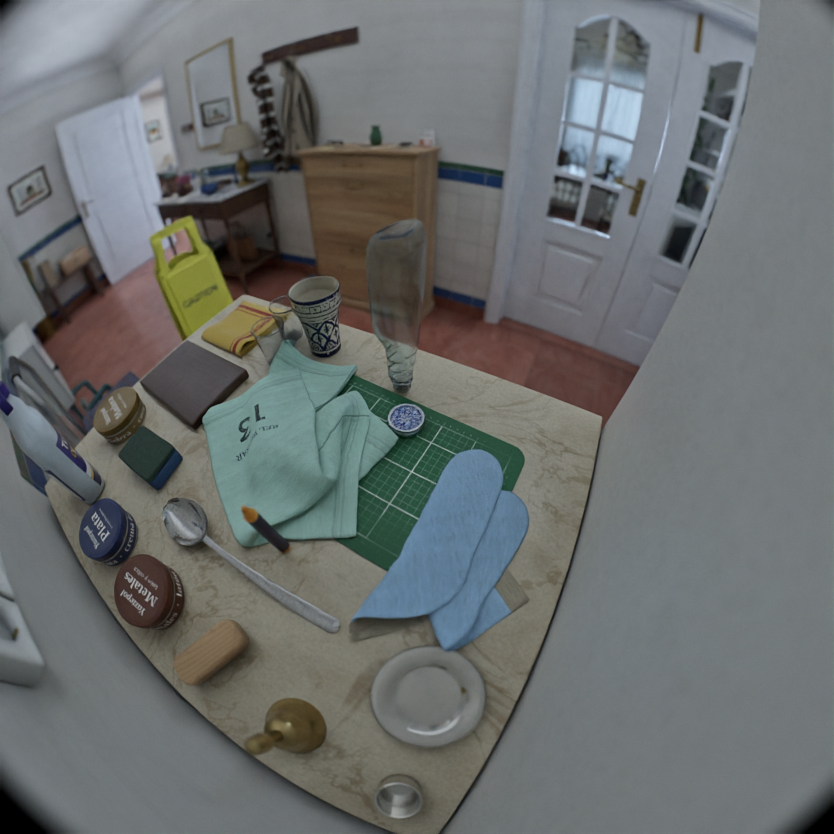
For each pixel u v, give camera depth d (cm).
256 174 203.4
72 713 8.0
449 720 22.8
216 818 8.1
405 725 22.2
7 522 18.6
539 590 32.3
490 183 150.9
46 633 12.7
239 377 50.1
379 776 18.7
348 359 55.3
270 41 119.9
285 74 124.0
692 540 14.3
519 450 44.1
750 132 13.2
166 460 38.1
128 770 7.3
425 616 30.6
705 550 12.7
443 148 146.8
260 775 17.0
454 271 199.1
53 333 216.8
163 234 97.3
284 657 26.6
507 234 166.4
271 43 121.0
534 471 42.3
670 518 17.9
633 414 34.6
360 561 34.4
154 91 360.7
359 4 94.5
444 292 213.4
